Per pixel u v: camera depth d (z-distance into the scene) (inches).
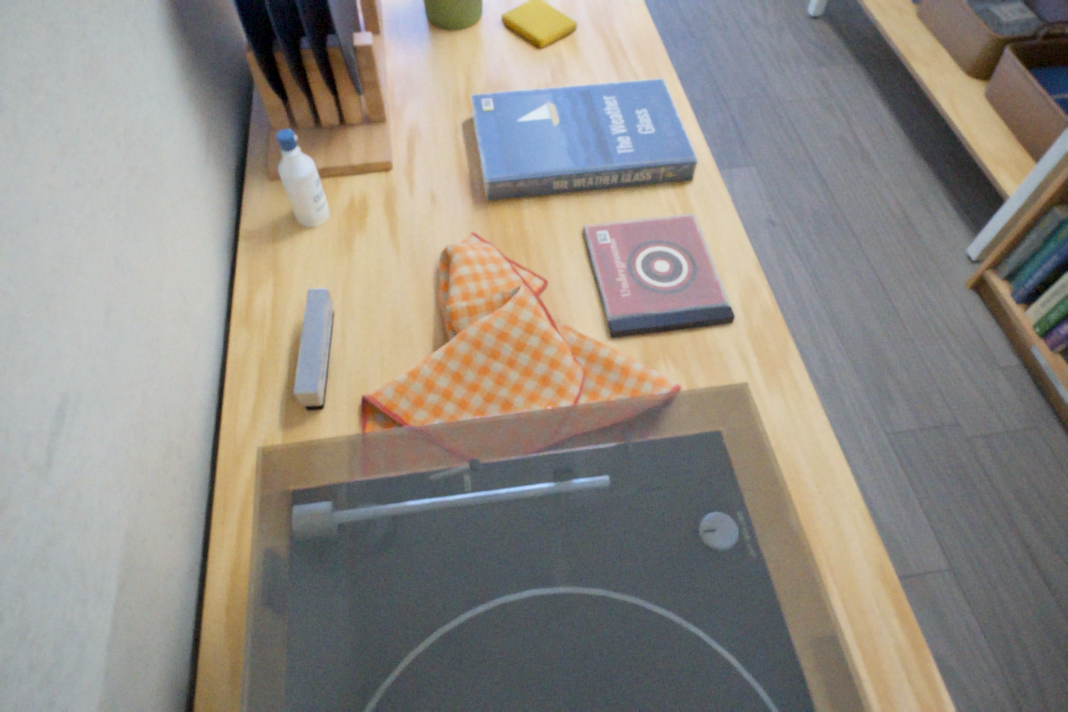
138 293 20.27
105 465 17.30
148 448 19.70
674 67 91.22
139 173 21.35
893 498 58.76
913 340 67.81
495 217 29.57
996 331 68.60
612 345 26.07
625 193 30.52
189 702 20.28
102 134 19.29
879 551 21.95
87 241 17.78
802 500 22.84
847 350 67.01
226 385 24.80
